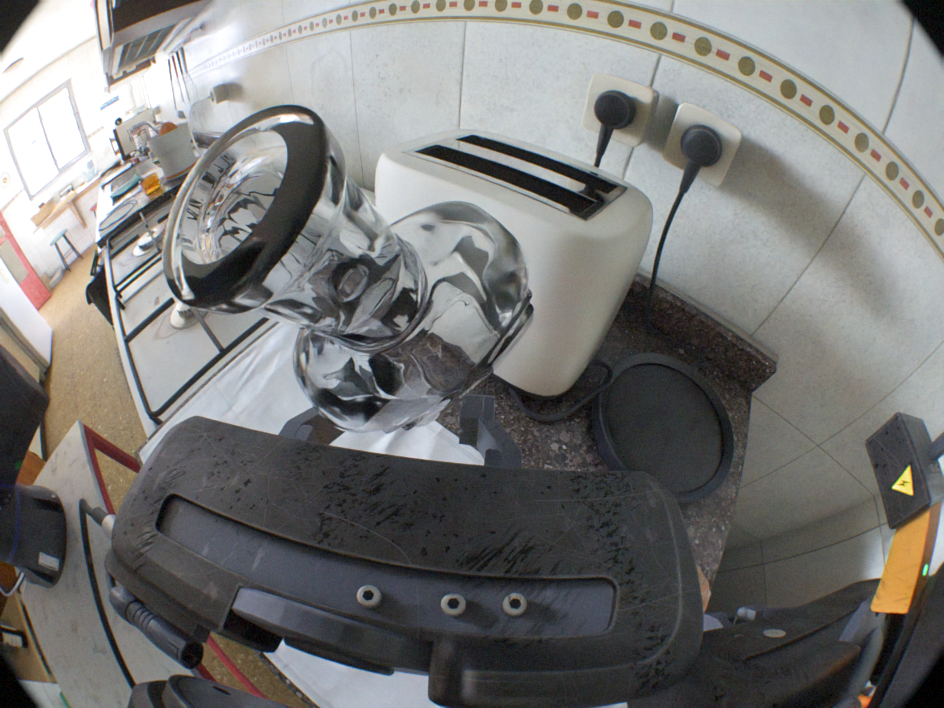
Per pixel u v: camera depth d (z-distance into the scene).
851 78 0.084
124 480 0.916
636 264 0.247
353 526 0.081
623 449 0.292
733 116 0.208
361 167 0.594
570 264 0.206
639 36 0.207
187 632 0.050
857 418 0.262
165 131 0.607
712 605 0.621
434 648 0.055
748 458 0.455
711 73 0.192
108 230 0.563
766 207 0.244
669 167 0.293
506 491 0.094
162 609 0.053
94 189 1.844
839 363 0.259
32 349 0.936
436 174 0.234
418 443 0.301
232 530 0.075
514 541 0.080
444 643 0.056
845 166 0.148
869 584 0.065
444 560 0.075
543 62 0.287
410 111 0.439
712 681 0.051
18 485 0.151
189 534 0.069
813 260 0.233
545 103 0.326
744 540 0.584
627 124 0.244
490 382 0.349
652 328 0.397
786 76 0.139
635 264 0.242
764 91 0.167
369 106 0.471
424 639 0.057
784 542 0.466
